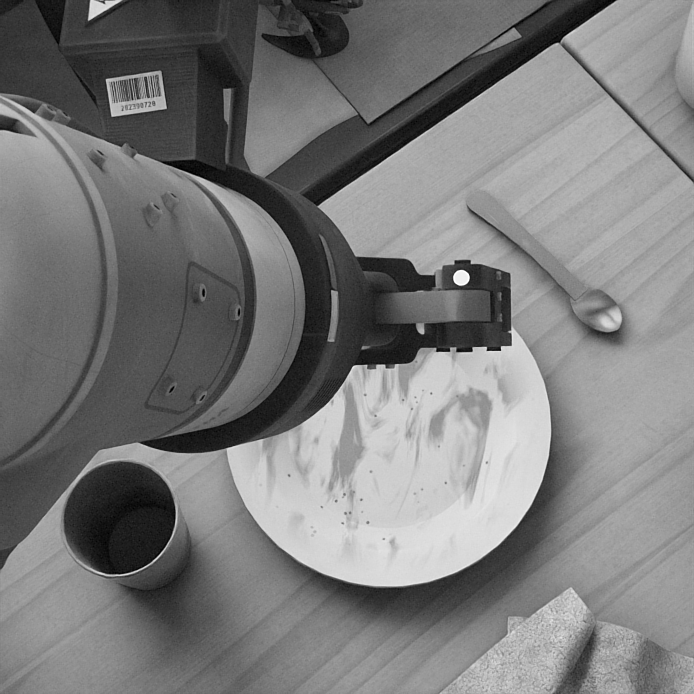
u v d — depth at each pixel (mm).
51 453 206
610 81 845
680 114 833
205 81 288
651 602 719
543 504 742
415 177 825
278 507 730
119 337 196
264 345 274
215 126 297
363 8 1220
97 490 696
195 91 284
